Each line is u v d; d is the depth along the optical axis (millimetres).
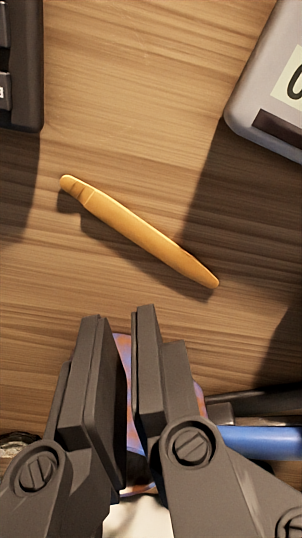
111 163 181
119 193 191
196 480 53
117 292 238
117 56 151
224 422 296
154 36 146
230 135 172
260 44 140
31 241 211
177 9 141
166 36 146
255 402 312
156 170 183
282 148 157
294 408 318
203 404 237
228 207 197
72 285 234
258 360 286
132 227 201
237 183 188
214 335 266
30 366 290
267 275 229
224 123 168
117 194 192
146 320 89
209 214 200
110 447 75
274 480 56
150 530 449
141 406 65
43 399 322
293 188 190
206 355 281
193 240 211
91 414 67
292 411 336
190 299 242
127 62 152
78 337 88
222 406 309
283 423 287
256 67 139
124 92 160
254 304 245
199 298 242
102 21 143
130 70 154
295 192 191
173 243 210
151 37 147
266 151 177
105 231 207
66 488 59
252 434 278
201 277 225
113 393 88
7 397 320
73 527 63
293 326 260
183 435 61
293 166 182
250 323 258
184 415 64
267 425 289
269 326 260
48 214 200
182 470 55
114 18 142
